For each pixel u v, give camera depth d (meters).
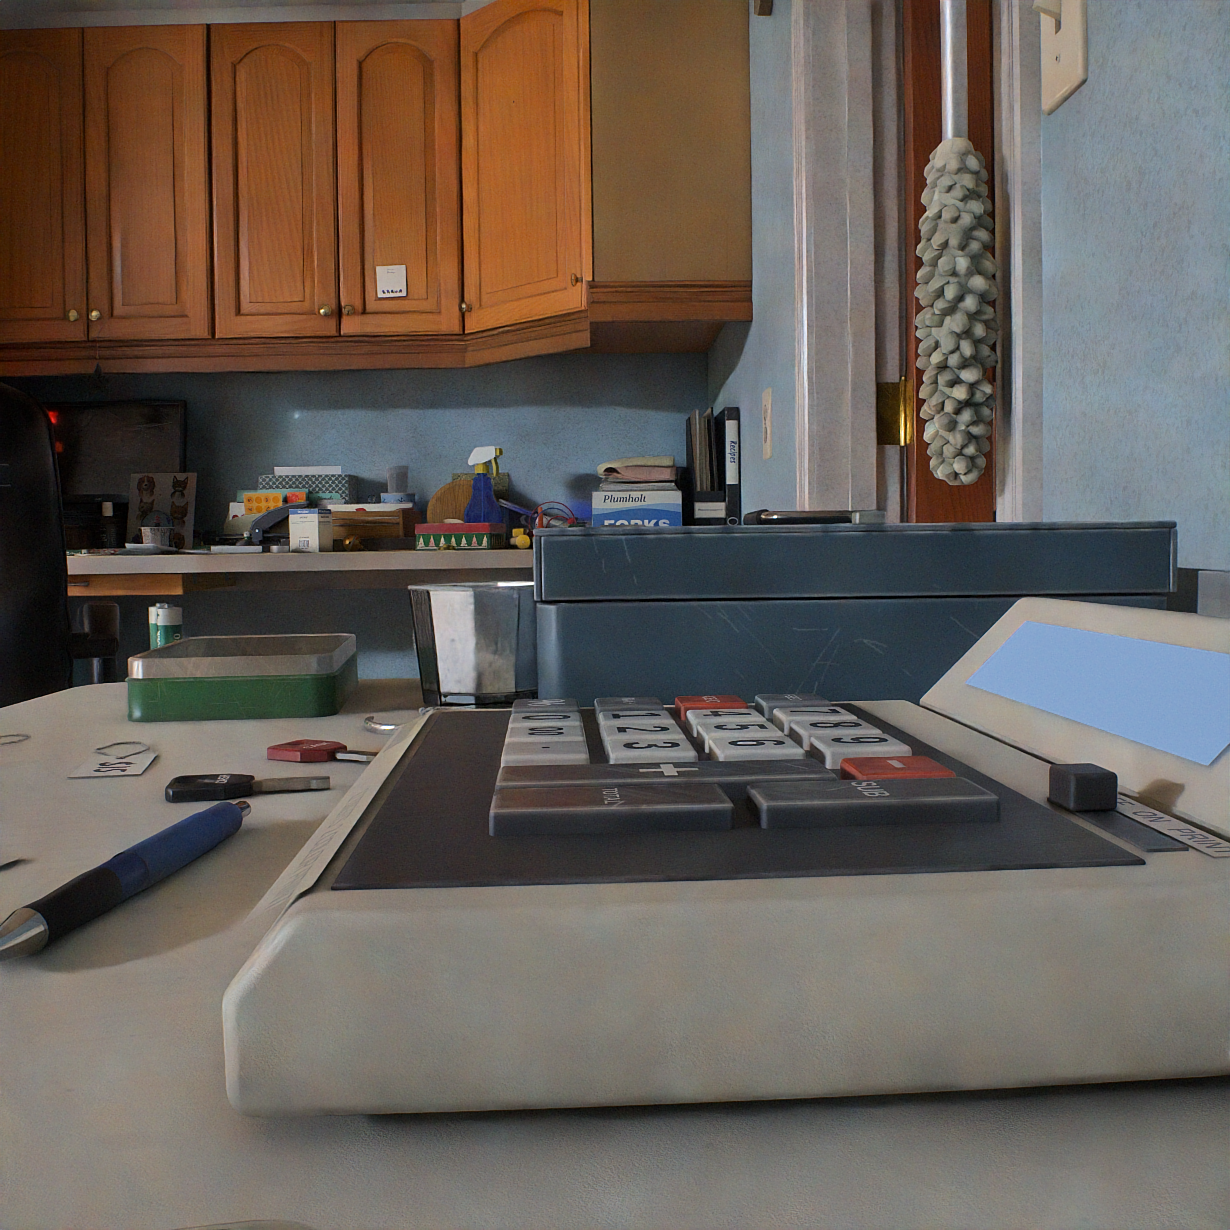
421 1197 0.157
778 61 1.987
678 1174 0.162
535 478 3.273
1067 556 0.451
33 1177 0.161
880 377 1.723
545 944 0.169
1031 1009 0.174
